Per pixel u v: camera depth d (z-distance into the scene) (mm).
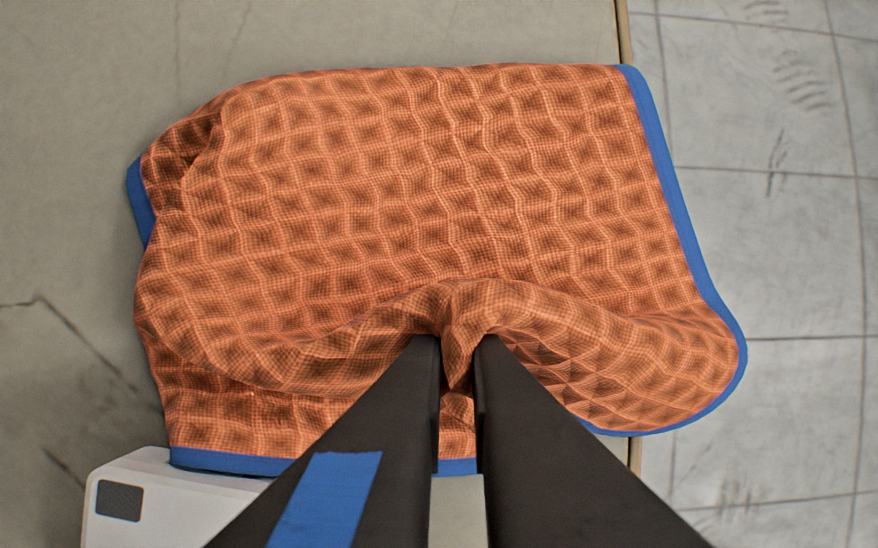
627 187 179
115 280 175
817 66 999
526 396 114
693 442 937
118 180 178
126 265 176
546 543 75
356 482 88
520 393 115
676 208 182
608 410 160
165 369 164
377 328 141
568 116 174
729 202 970
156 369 164
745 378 949
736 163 976
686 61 988
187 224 154
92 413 172
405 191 174
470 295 134
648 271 179
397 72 172
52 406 171
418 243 175
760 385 949
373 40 184
